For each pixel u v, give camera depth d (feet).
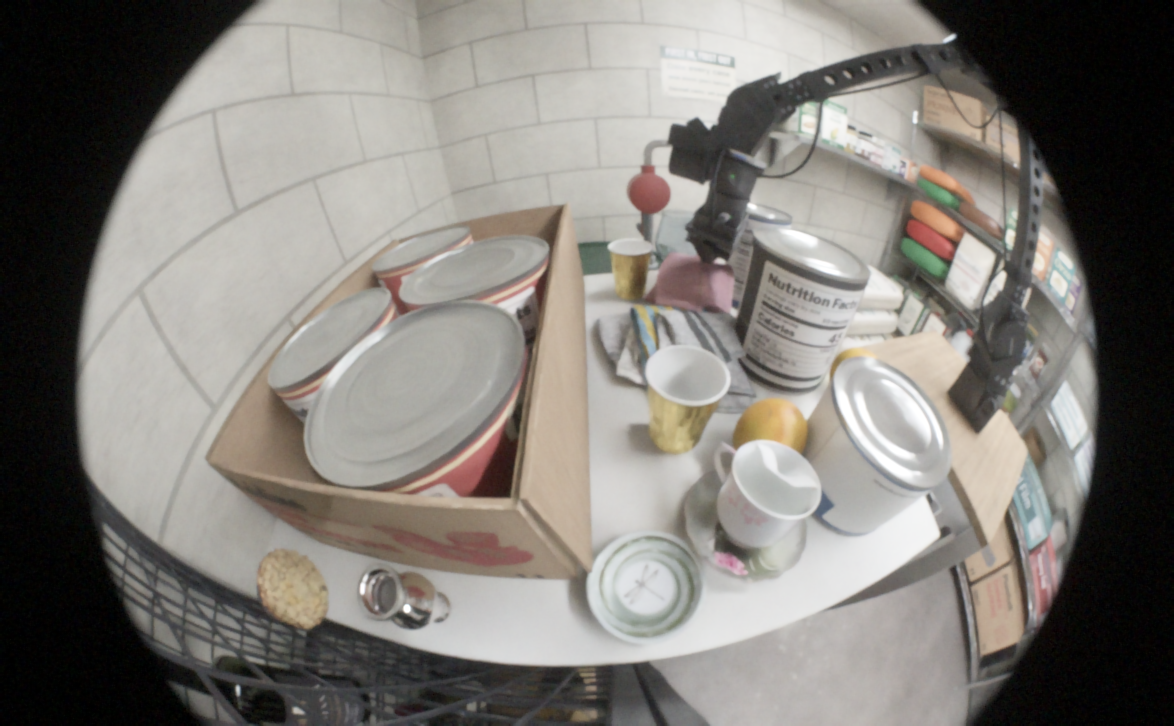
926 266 2.679
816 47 1.368
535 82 2.259
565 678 0.753
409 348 0.599
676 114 2.581
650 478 0.966
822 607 0.569
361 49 0.872
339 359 0.621
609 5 1.478
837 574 0.623
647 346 1.198
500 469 0.501
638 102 2.491
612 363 1.374
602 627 0.657
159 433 0.298
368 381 0.536
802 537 0.691
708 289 1.370
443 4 1.182
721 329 1.210
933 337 1.155
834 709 1.508
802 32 1.252
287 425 0.753
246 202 0.634
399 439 0.423
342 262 1.502
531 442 0.380
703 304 1.359
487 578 0.768
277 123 0.595
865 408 0.632
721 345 1.170
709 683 2.388
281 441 0.715
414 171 2.259
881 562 0.591
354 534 0.541
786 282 0.866
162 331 0.312
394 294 1.141
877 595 0.931
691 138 0.872
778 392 1.153
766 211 1.307
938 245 2.268
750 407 0.890
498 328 0.608
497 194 3.281
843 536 0.700
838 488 0.654
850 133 1.915
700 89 2.293
